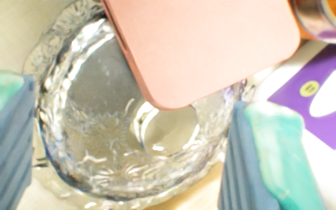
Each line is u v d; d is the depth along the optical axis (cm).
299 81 40.6
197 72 29.9
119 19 29.2
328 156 35.6
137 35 29.4
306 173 11.0
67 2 35.2
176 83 29.6
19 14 34.4
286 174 10.7
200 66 29.9
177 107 29.5
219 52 30.2
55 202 40.4
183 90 29.7
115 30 30.5
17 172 12.6
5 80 12.5
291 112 12.8
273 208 9.9
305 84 40.1
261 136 11.8
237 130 12.5
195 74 29.8
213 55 30.1
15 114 12.1
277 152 11.3
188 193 40.4
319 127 37.1
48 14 35.1
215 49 30.2
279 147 11.5
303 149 11.8
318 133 36.9
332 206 35.6
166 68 29.6
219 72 30.1
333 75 39.3
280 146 11.5
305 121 38.0
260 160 11.1
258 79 43.0
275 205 10.0
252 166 11.0
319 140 36.5
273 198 10.2
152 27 29.6
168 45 29.7
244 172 11.2
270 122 12.2
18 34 34.8
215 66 30.1
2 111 11.7
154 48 29.5
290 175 10.7
